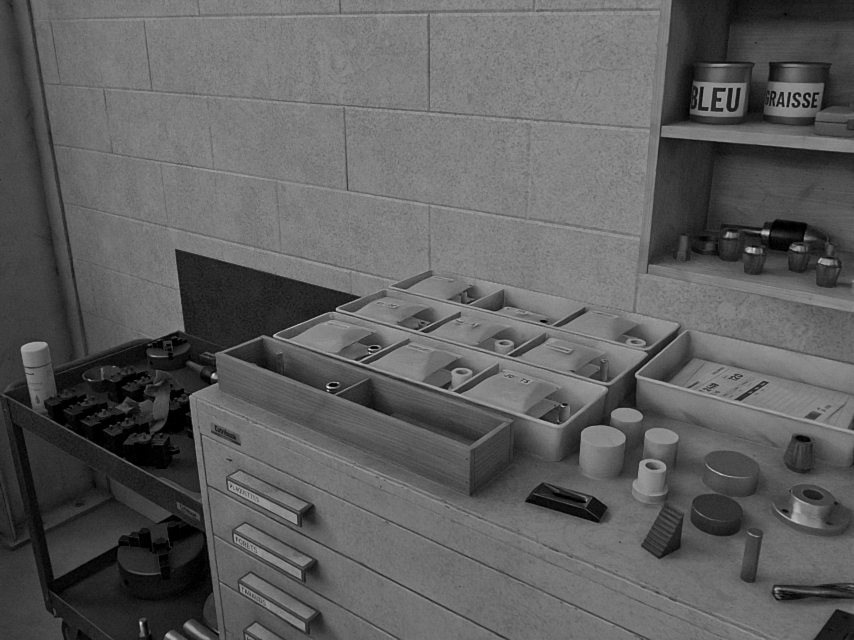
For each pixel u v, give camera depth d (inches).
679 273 46.39
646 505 40.02
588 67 57.27
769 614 32.58
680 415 48.16
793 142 40.63
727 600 33.39
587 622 36.88
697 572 35.12
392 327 57.31
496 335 59.25
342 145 74.04
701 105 44.90
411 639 45.31
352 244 76.86
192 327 94.27
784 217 51.66
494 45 61.40
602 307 60.59
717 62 46.11
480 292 67.34
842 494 40.79
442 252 70.35
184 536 93.74
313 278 81.64
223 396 51.97
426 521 41.68
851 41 46.55
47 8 97.48
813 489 39.11
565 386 48.96
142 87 90.16
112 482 123.44
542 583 37.91
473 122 64.54
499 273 67.24
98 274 108.07
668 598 33.80
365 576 46.26
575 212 61.23
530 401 46.05
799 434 43.05
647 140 56.14
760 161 51.59
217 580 57.13
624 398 50.73
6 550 112.37
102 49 92.80
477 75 63.07
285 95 76.66
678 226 50.33
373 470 43.37
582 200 60.58
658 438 42.85
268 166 81.06
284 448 47.54
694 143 49.54
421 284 65.74
